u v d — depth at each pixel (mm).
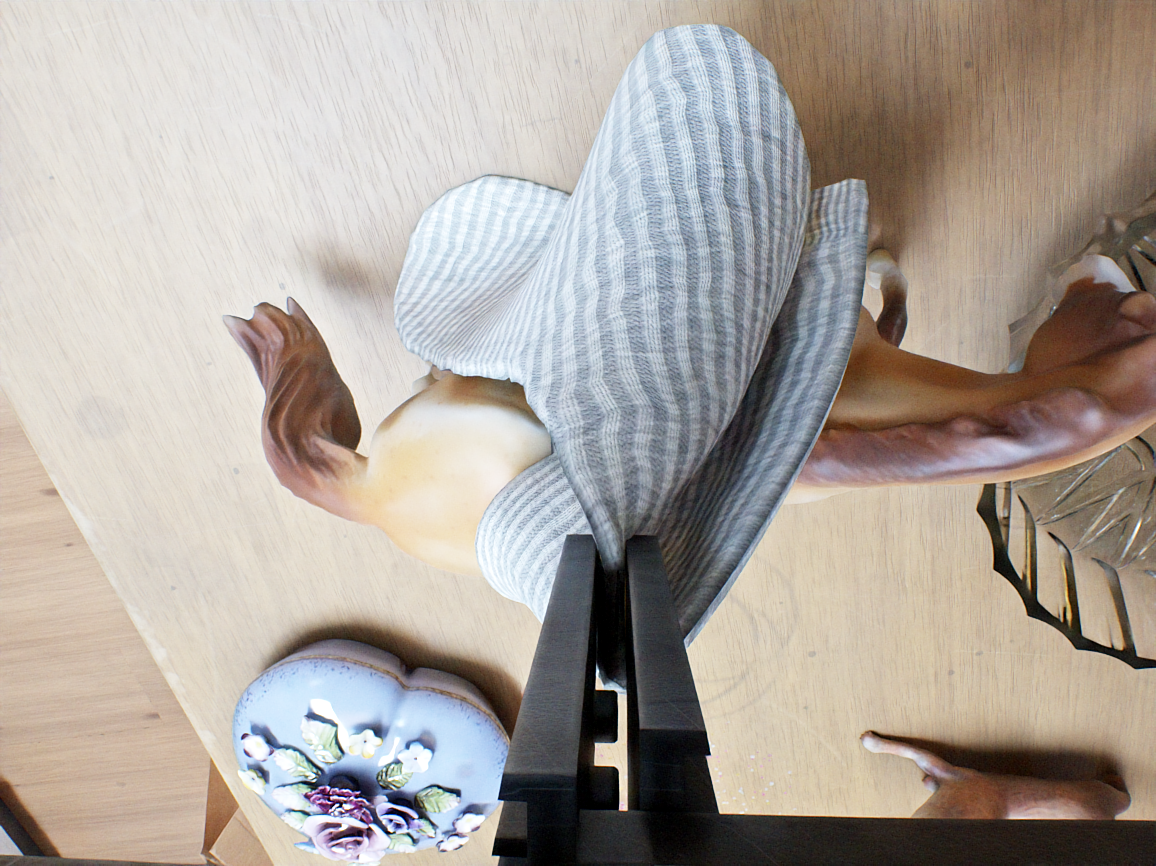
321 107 293
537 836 59
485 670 410
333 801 374
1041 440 170
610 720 111
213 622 402
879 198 301
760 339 170
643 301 156
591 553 124
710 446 154
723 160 171
